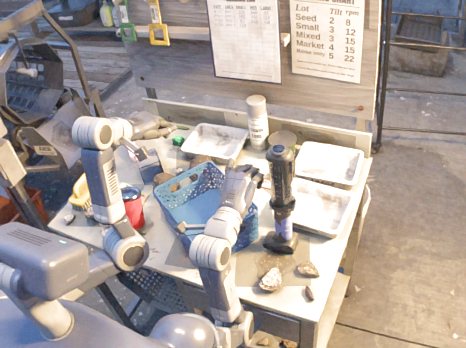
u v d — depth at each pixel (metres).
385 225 2.197
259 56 1.201
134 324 1.939
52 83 2.151
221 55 1.255
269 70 1.214
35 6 1.803
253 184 0.909
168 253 1.169
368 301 1.872
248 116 1.362
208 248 0.816
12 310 0.692
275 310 1.000
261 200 1.279
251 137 1.417
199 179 1.286
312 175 1.267
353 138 1.329
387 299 1.861
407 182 2.411
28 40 1.875
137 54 1.479
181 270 1.120
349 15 1.052
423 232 2.119
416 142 2.670
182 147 1.453
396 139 2.719
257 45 1.182
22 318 0.677
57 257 0.540
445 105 2.944
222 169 1.408
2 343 0.639
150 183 1.402
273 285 1.017
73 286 0.570
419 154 2.579
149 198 1.348
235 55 1.234
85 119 0.809
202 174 1.284
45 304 0.609
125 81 3.831
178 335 0.652
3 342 0.640
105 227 1.247
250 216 1.082
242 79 1.276
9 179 1.615
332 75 1.203
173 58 1.422
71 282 0.564
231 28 1.185
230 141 1.510
